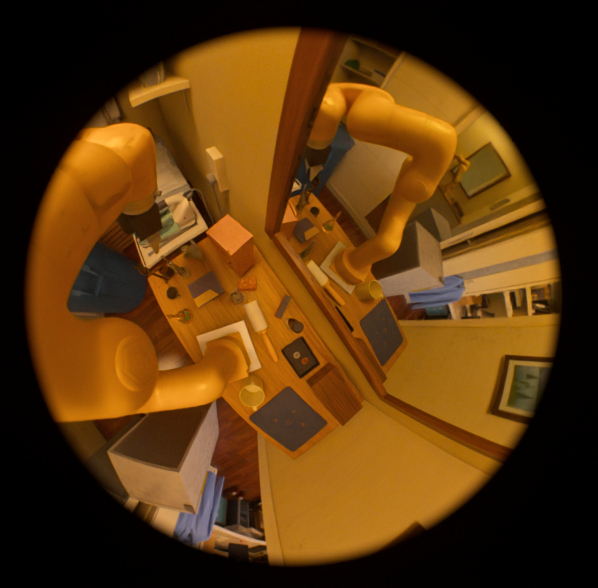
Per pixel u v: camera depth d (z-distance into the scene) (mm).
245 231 339
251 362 477
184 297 461
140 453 349
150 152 90
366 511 163
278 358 499
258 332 472
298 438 477
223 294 499
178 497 296
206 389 197
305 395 518
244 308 473
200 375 206
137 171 90
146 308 1110
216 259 507
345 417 480
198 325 462
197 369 215
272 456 530
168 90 120
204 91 138
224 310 492
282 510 249
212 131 238
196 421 768
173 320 440
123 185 64
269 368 502
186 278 471
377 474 255
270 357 509
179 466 383
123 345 62
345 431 486
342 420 476
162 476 313
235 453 1097
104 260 607
